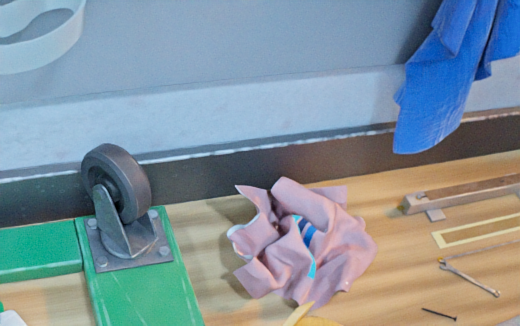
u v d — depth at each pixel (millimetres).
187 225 895
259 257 854
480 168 988
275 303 811
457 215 917
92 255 803
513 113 938
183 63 735
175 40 708
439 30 699
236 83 797
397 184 958
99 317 749
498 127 953
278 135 888
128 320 746
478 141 970
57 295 813
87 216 851
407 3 730
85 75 720
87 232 827
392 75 843
